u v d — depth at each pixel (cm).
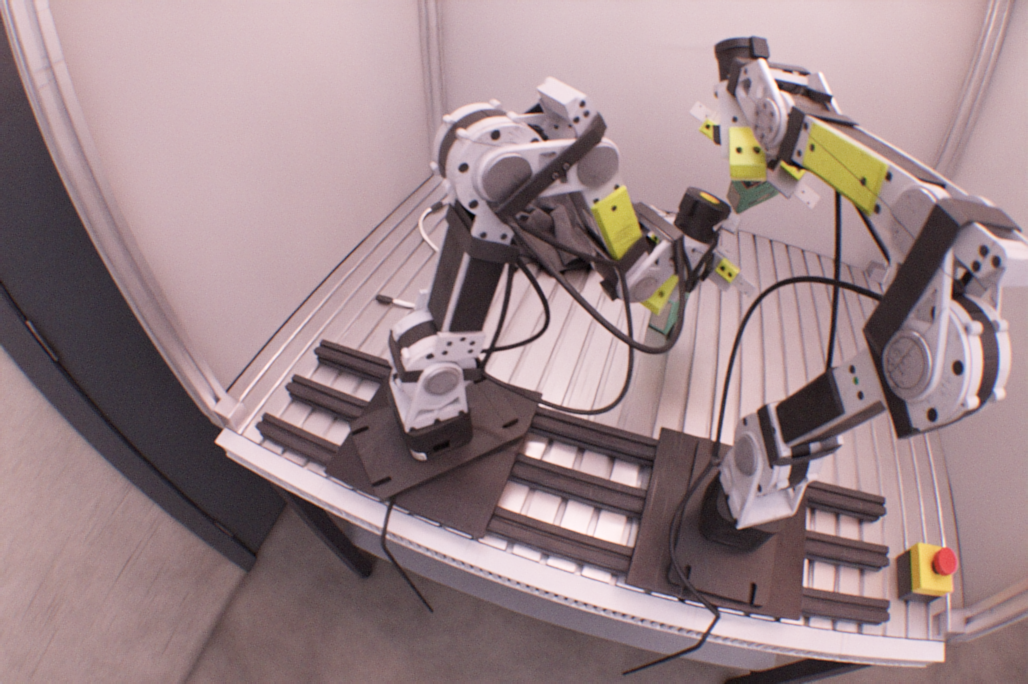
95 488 72.1
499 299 87.2
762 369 75.6
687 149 95.7
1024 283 15.8
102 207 38.3
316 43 65.1
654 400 71.3
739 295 89.2
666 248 49.1
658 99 90.0
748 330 80.5
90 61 31.5
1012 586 31.4
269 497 136.8
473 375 50.6
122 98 37.7
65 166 32.1
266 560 132.6
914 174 21.8
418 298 49.4
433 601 127.7
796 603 44.1
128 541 81.6
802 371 73.6
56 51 25.1
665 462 58.4
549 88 36.2
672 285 55.6
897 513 53.8
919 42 56.3
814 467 38.9
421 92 101.9
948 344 19.1
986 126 53.8
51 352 58.4
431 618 124.0
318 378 72.4
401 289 87.4
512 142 34.1
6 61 34.3
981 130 55.6
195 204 54.6
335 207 86.5
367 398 69.8
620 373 73.5
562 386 71.8
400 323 50.0
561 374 73.4
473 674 112.7
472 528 52.5
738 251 99.7
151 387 85.6
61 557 62.4
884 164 22.0
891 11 55.3
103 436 72.7
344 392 66.8
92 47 30.9
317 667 110.5
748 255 97.1
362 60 78.0
